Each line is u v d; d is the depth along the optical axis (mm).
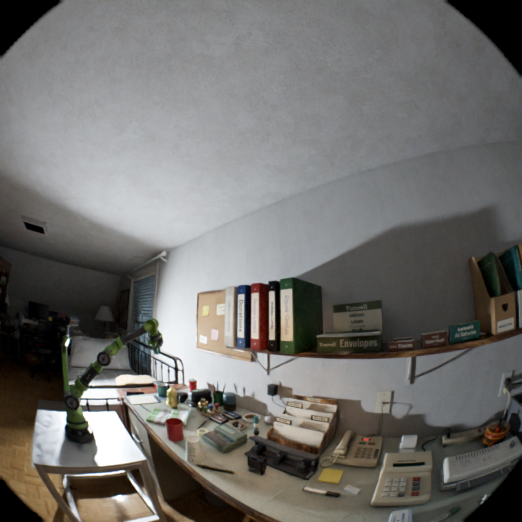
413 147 670
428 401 499
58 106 364
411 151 699
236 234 1493
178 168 955
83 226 1480
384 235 812
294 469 469
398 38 200
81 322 3549
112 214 1349
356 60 355
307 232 1100
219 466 500
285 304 764
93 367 659
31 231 1286
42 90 234
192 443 533
